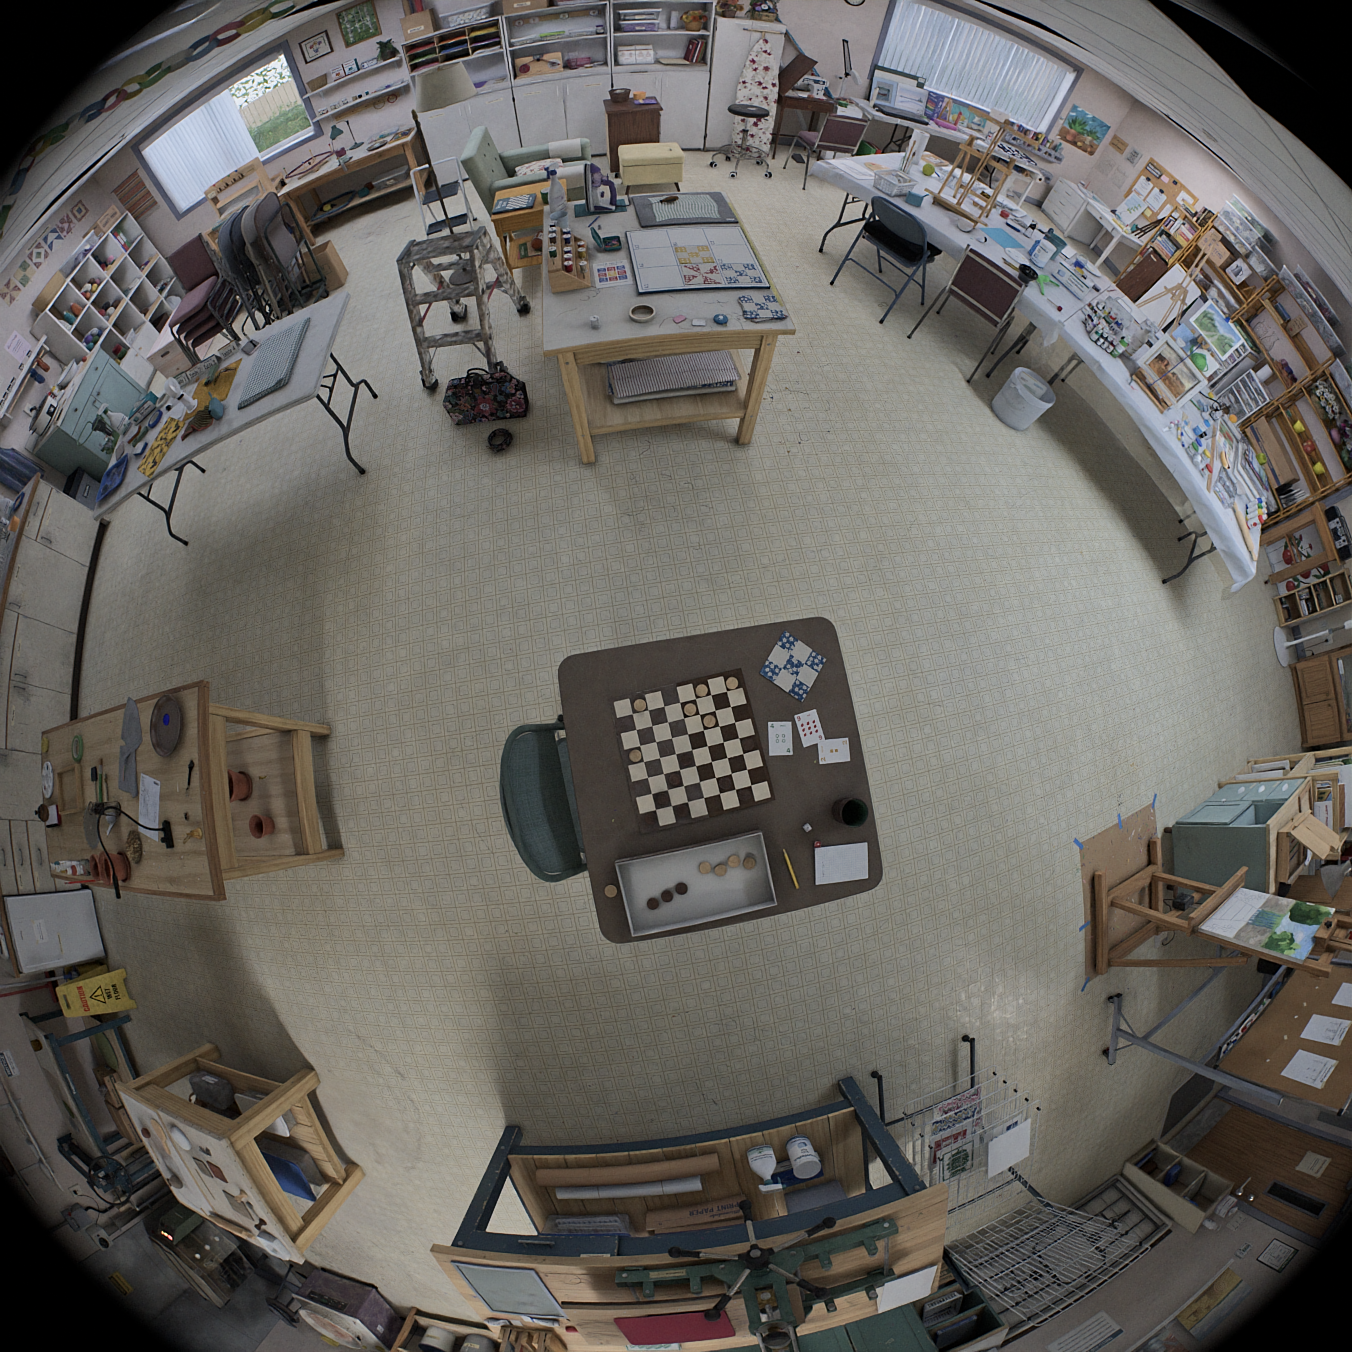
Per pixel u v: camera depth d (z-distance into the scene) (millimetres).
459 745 1932
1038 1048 1755
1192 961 1232
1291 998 902
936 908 1900
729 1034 1756
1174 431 1724
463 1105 1595
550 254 1368
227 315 1902
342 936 1721
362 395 2259
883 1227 795
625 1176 1305
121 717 1019
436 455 2189
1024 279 1813
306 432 2200
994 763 2040
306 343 1490
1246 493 1714
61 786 911
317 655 1962
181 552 2015
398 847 1829
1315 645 2174
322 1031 1599
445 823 1865
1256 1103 1121
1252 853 1334
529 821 1213
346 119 1770
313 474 2145
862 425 2351
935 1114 1679
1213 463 1719
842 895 1216
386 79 1549
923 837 1960
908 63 1983
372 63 1278
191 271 1495
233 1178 692
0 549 1014
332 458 2168
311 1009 1619
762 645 1334
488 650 2015
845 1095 1598
